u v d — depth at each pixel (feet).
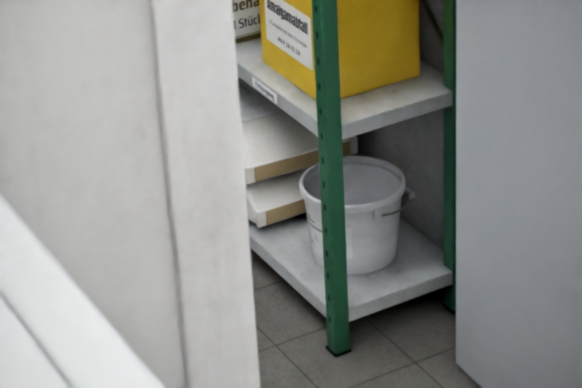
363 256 10.281
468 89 8.908
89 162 3.860
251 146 10.734
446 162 10.019
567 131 8.108
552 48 8.031
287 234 10.864
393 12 9.607
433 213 10.655
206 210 4.046
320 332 10.387
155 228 4.039
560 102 8.096
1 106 3.679
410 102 9.603
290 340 10.324
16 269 3.148
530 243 8.741
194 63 3.846
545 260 8.644
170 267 4.113
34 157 3.778
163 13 3.746
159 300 4.139
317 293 10.199
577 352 8.596
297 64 9.775
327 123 9.324
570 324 8.585
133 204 3.975
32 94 3.706
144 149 3.924
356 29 9.521
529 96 8.348
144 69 3.829
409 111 9.608
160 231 4.050
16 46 3.635
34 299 3.049
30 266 3.156
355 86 9.695
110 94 3.811
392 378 9.906
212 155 3.985
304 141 10.840
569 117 8.057
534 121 8.369
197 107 3.903
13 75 3.661
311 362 10.098
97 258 3.988
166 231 4.060
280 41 9.898
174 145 3.915
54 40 3.677
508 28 8.358
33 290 3.077
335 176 9.520
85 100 3.783
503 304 9.202
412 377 9.904
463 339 9.780
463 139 9.112
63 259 3.938
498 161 8.819
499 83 8.588
